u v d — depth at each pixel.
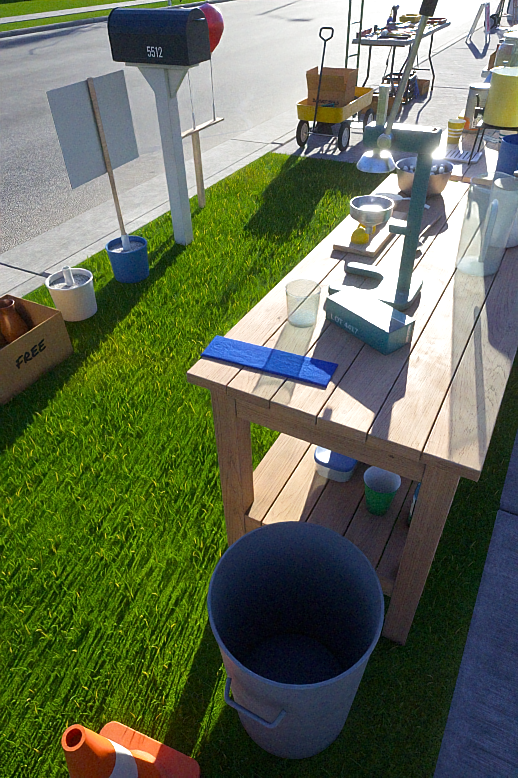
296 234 3.508
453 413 1.013
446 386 1.075
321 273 1.465
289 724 1.056
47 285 2.674
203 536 1.728
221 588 1.126
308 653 1.411
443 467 0.934
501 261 1.517
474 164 2.203
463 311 1.292
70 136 2.495
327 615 1.333
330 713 1.052
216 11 3.354
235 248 3.379
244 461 1.339
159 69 2.812
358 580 1.145
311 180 4.297
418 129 1.102
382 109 1.116
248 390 1.085
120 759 1.004
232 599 1.206
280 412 1.062
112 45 2.807
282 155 4.892
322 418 1.014
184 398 2.264
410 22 6.298
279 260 3.219
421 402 1.040
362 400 1.050
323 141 5.209
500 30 11.249
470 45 9.748
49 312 2.444
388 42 5.336
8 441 2.090
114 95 2.685
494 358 1.142
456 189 1.931
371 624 1.094
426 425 0.990
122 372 2.413
